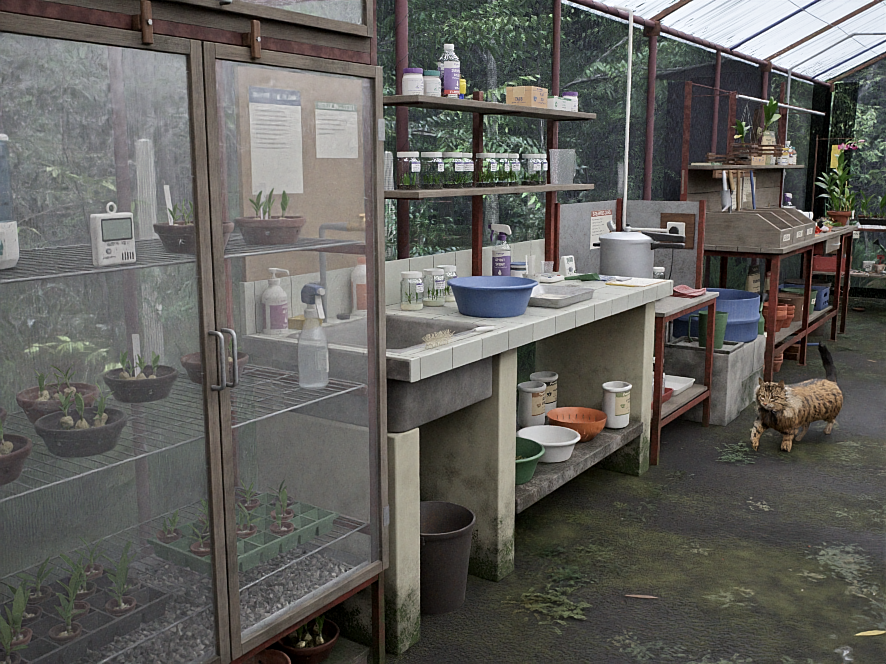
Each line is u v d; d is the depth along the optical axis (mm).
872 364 6086
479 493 2903
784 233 5225
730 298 5302
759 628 2622
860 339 6961
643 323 3787
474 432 2878
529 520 3416
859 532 3304
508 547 2952
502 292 2833
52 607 1831
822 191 9161
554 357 4048
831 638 2566
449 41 3486
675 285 4653
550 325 2897
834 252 7211
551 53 4181
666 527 3353
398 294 3182
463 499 2942
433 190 2963
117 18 1540
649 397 3909
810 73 8334
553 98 3609
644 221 4695
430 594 2687
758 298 4977
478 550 2939
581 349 3967
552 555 3113
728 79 6403
